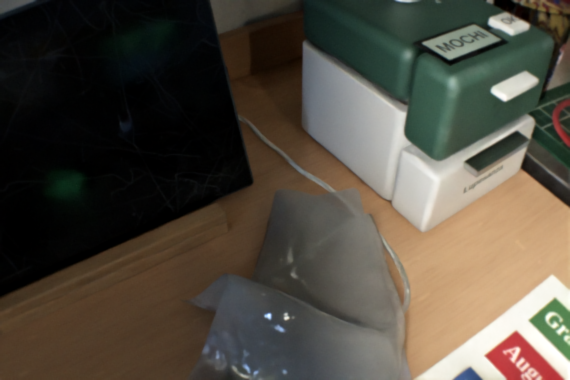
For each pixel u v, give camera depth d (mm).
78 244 356
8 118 308
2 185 318
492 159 362
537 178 461
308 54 417
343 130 421
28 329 337
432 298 355
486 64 316
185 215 383
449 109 316
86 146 340
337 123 424
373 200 422
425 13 362
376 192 420
